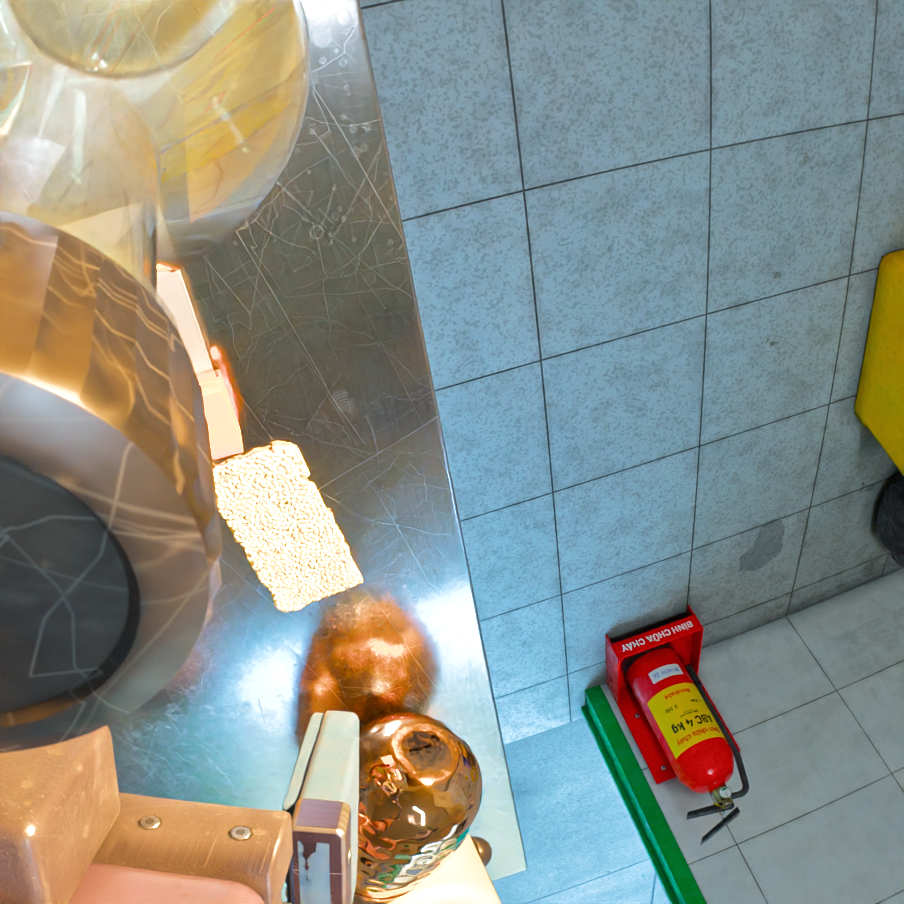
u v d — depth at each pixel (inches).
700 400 61.72
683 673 74.45
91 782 5.48
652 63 44.65
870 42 46.92
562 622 73.60
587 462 62.36
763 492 70.54
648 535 69.56
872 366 62.75
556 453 60.94
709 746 68.19
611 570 71.02
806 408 65.62
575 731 86.20
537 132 45.59
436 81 42.32
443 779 17.91
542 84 43.90
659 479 65.72
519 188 47.45
